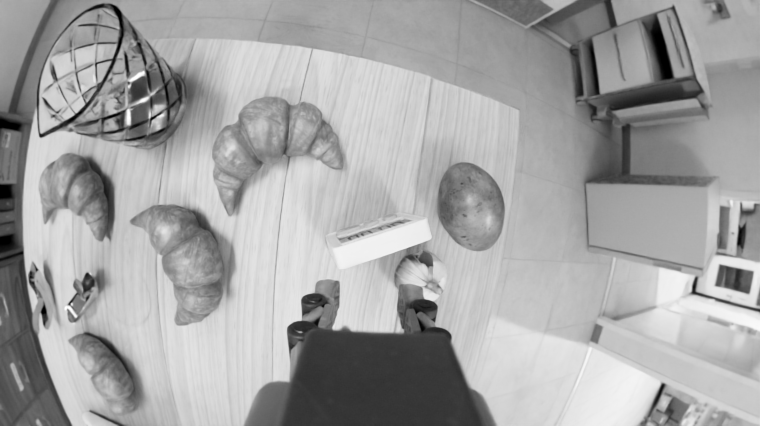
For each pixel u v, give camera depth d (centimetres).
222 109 25.7
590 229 157.6
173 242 21.6
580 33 151.3
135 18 77.0
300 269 29.6
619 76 113.1
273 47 26.4
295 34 103.0
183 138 24.7
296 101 27.9
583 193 157.5
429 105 32.1
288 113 23.9
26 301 60.4
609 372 201.2
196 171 25.5
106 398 18.4
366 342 5.5
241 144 22.7
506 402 156.9
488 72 130.2
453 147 33.3
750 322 127.9
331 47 108.1
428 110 32.1
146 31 80.8
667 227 102.4
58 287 19.7
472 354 37.2
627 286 189.3
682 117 94.5
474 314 36.5
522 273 146.6
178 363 26.0
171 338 25.7
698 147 106.1
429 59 120.8
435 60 121.7
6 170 44.2
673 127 124.7
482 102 34.0
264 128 22.5
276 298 29.1
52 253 19.2
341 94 29.1
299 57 27.4
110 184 22.2
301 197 29.0
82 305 19.5
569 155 151.1
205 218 26.2
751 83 52.8
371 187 31.0
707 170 100.4
